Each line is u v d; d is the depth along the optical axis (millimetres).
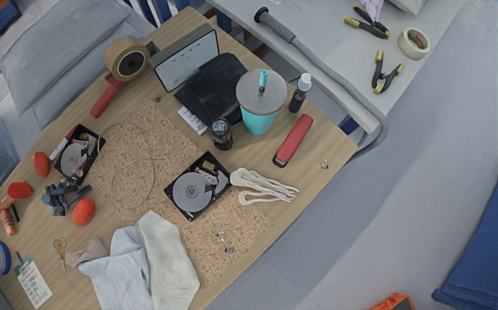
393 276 1290
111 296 559
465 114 1526
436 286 1265
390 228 1355
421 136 1482
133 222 604
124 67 581
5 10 1550
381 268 1303
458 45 1675
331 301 1267
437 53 1642
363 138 1453
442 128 1497
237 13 725
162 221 605
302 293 1280
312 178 634
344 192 1403
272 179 634
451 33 1703
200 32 574
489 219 1186
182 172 608
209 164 632
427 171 1430
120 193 620
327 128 664
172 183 602
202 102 644
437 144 1471
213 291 572
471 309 893
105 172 632
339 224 1363
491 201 1281
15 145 780
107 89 625
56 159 642
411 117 1511
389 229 1353
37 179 629
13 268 565
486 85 1595
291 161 644
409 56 690
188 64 633
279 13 727
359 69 684
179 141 651
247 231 602
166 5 727
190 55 607
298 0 742
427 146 1467
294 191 627
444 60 1629
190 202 595
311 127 664
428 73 1594
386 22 731
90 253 562
